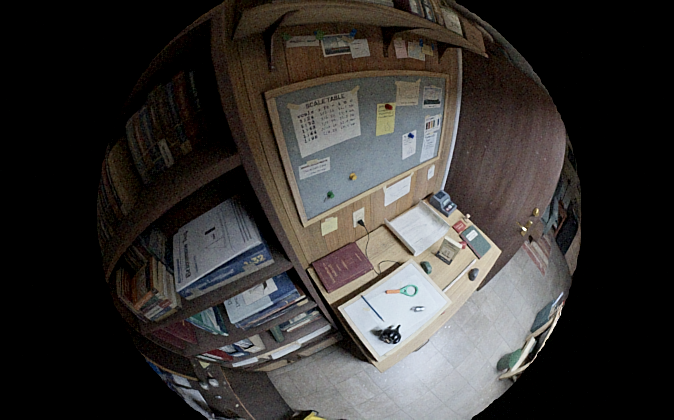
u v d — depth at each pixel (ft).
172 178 0.787
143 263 1.102
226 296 1.314
